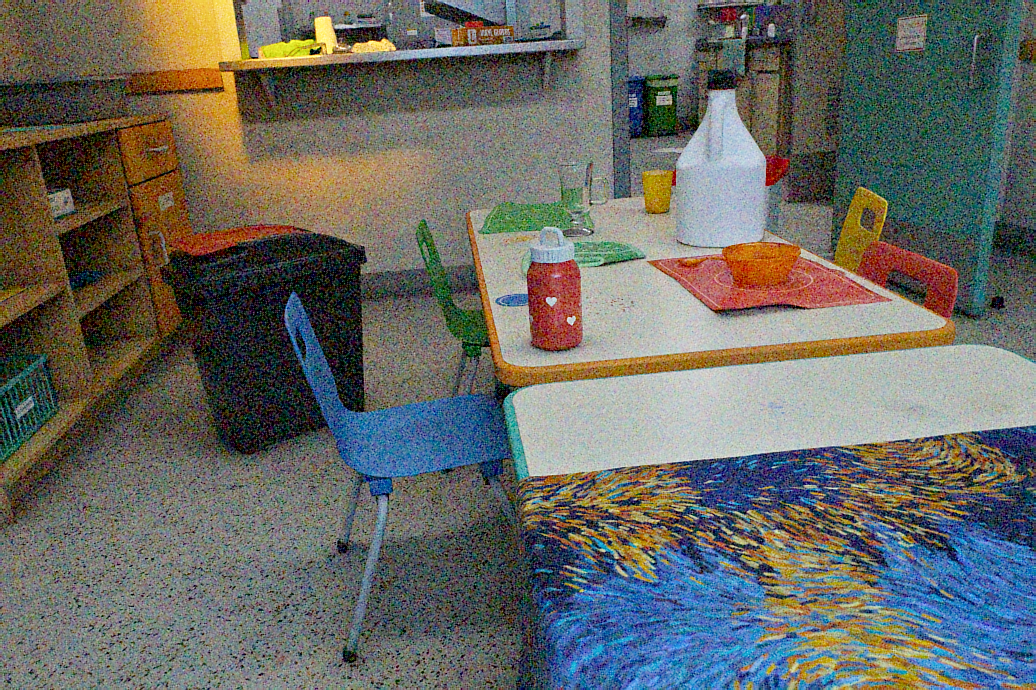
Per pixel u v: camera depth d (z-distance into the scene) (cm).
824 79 450.6
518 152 316.0
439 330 281.4
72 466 197.1
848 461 71.9
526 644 64.5
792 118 455.6
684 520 64.5
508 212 202.7
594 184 323.0
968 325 253.1
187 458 197.4
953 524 61.6
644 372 100.3
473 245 169.6
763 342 102.7
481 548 152.9
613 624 53.3
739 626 52.4
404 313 303.7
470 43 289.8
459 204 320.2
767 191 291.9
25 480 185.2
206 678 124.1
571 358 101.5
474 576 144.6
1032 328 247.1
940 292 124.3
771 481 69.4
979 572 56.0
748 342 103.0
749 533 62.2
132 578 150.6
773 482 69.2
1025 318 256.0
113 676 125.8
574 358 101.4
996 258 326.0
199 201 310.0
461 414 141.1
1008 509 63.3
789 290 123.1
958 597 53.6
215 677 124.1
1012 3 228.1
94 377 230.6
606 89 311.8
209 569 151.8
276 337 195.0
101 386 223.3
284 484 181.7
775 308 115.7
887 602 53.6
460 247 325.6
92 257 255.4
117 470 193.6
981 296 256.1
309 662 126.0
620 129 316.0
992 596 53.5
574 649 51.1
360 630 124.5
